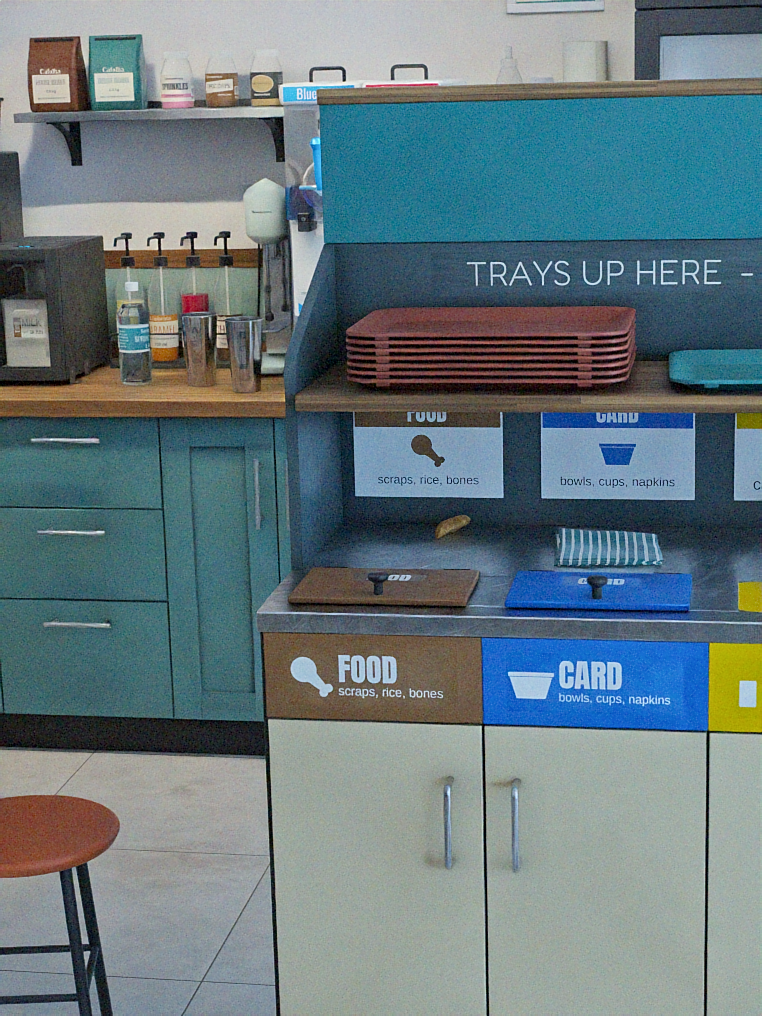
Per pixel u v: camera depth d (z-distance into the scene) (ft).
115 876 13.747
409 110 10.243
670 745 8.883
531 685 8.932
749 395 9.194
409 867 9.235
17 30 17.200
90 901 11.096
